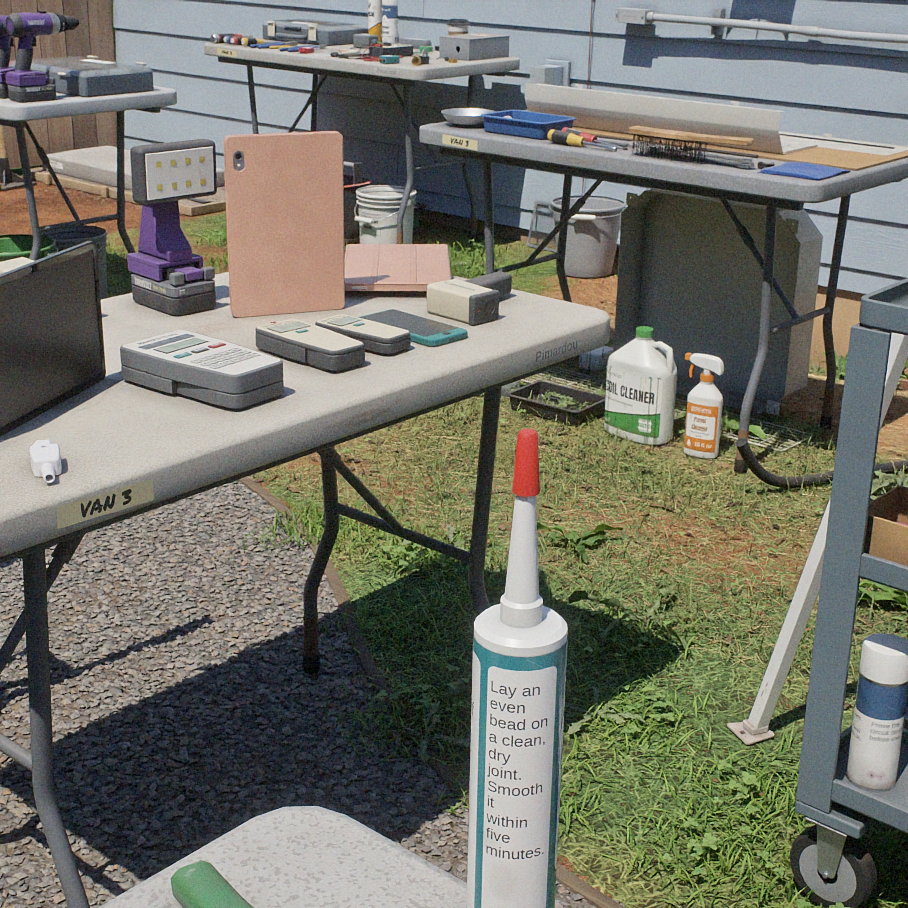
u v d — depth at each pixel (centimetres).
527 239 590.7
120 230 469.0
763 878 209.9
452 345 198.3
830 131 497.9
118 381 181.2
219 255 568.2
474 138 377.6
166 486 156.6
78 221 456.1
